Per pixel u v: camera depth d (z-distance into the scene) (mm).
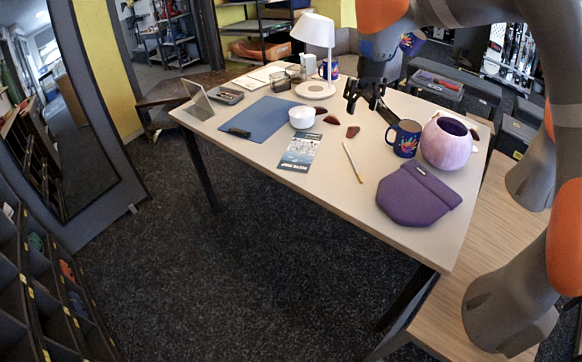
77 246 1370
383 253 1346
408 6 457
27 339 381
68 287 1022
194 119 1071
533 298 310
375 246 1385
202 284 1289
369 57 557
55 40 793
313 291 1231
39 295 651
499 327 377
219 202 1721
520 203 708
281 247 1438
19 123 802
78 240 1367
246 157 844
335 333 1061
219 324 1124
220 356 1002
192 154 1311
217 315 1159
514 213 692
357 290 1210
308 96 1094
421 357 902
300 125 911
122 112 2257
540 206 656
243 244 1468
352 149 830
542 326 296
